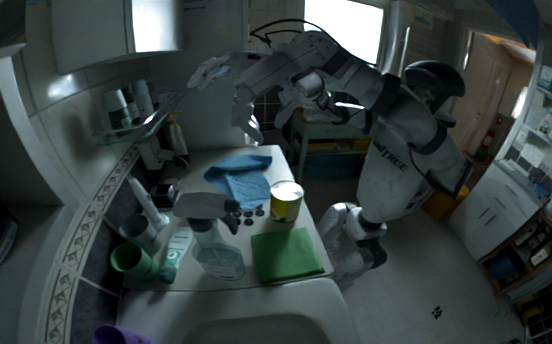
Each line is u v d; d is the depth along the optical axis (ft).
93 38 0.529
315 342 0.964
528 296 1.377
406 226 4.723
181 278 1.147
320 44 0.684
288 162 6.717
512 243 2.300
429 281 3.251
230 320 0.968
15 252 0.193
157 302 0.961
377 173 1.483
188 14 1.439
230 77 2.067
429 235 4.385
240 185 1.984
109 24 0.511
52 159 0.636
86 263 0.758
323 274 1.215
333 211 2.447
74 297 0.555
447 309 2.529
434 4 1.453
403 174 1.222
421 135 0.719
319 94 1.223
